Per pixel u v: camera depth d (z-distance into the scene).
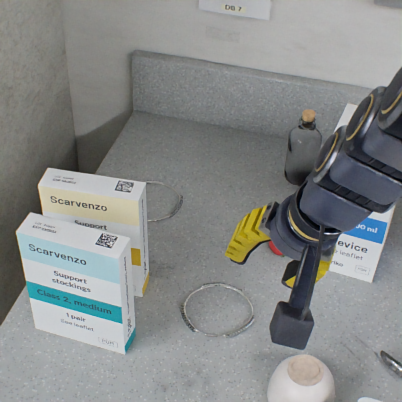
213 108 1.018
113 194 0.718
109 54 1.030
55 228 0.682
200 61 0.990
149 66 1.001
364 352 0.760
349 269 0.828
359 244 0.799
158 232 0.881
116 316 0.714
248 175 0.960
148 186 0.941
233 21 0.945
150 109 1.049
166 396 0.718
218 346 0.763
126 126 1.031
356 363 0.750
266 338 0.771
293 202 0.548
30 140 0.996
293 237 0.564
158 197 0.926
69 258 0.678
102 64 1.045
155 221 0.895
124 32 1.000
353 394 0.724
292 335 0.508
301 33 0.930
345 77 0.954
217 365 0.745
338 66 0.946
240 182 0.949
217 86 0.992
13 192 0.980
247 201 0.923
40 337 0.767
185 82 1.002
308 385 0.679
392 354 0.759
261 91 0.978
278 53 0.957
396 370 0.734
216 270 0.839
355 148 0.432
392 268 0.845
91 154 1.165
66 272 0.694
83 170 1.193
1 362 0.744
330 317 0.793
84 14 0.998
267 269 0.841
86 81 1.072
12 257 1.019
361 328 0.782
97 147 1.152
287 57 0.958
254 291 0.817
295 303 0.520
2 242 0.979
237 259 0.650
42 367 0.740
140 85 1.026
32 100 0.977
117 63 1.037
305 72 0.965
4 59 0.881
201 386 0.727
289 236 0.564
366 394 0.724
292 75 0.969
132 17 0.981
